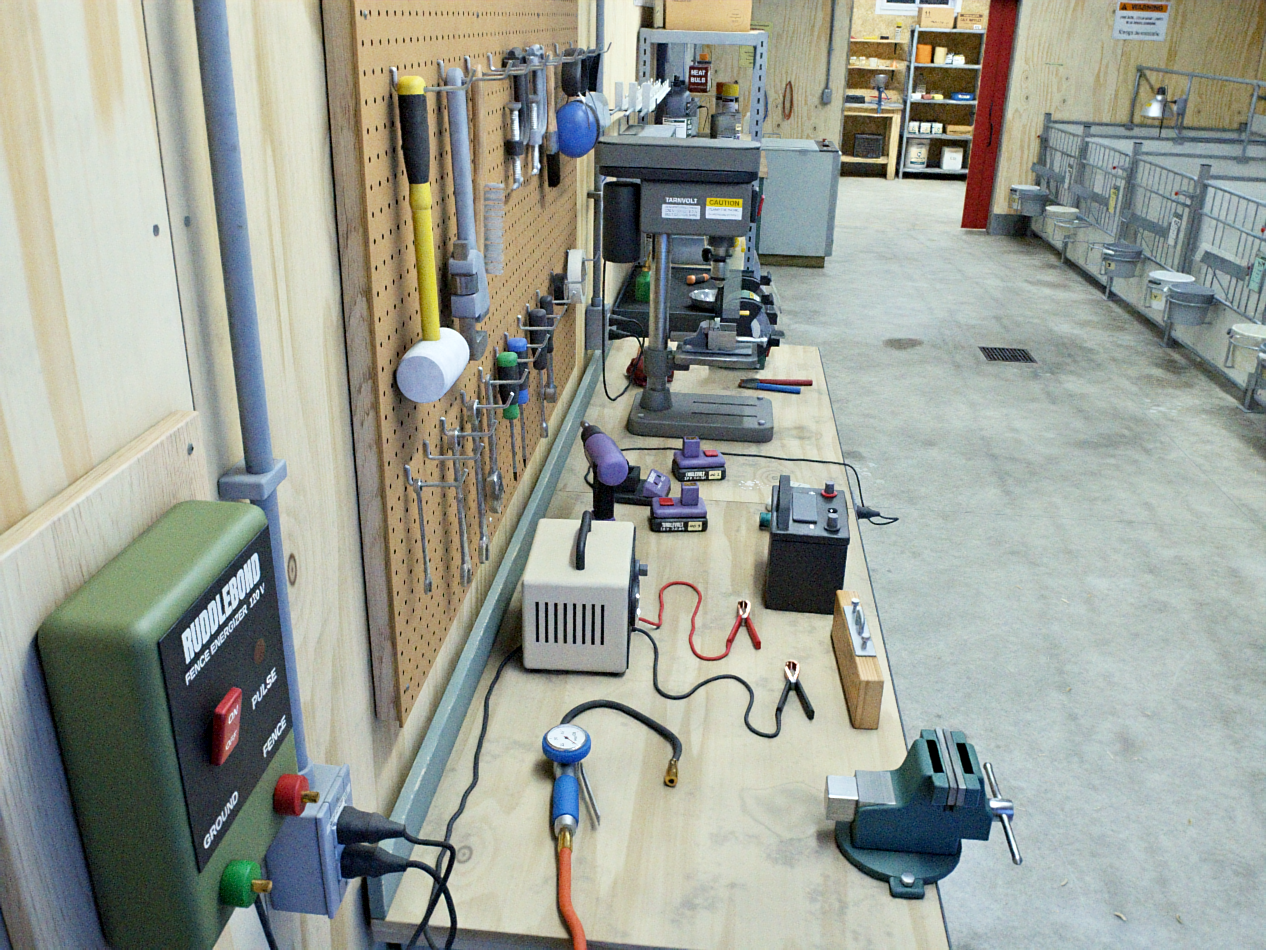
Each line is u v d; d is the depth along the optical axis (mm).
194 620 599
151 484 674
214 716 613
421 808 1339
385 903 1202
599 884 1269
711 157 2389
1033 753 2961
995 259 9161
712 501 2280
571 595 1612
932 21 12941
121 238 656
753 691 1643
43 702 572
